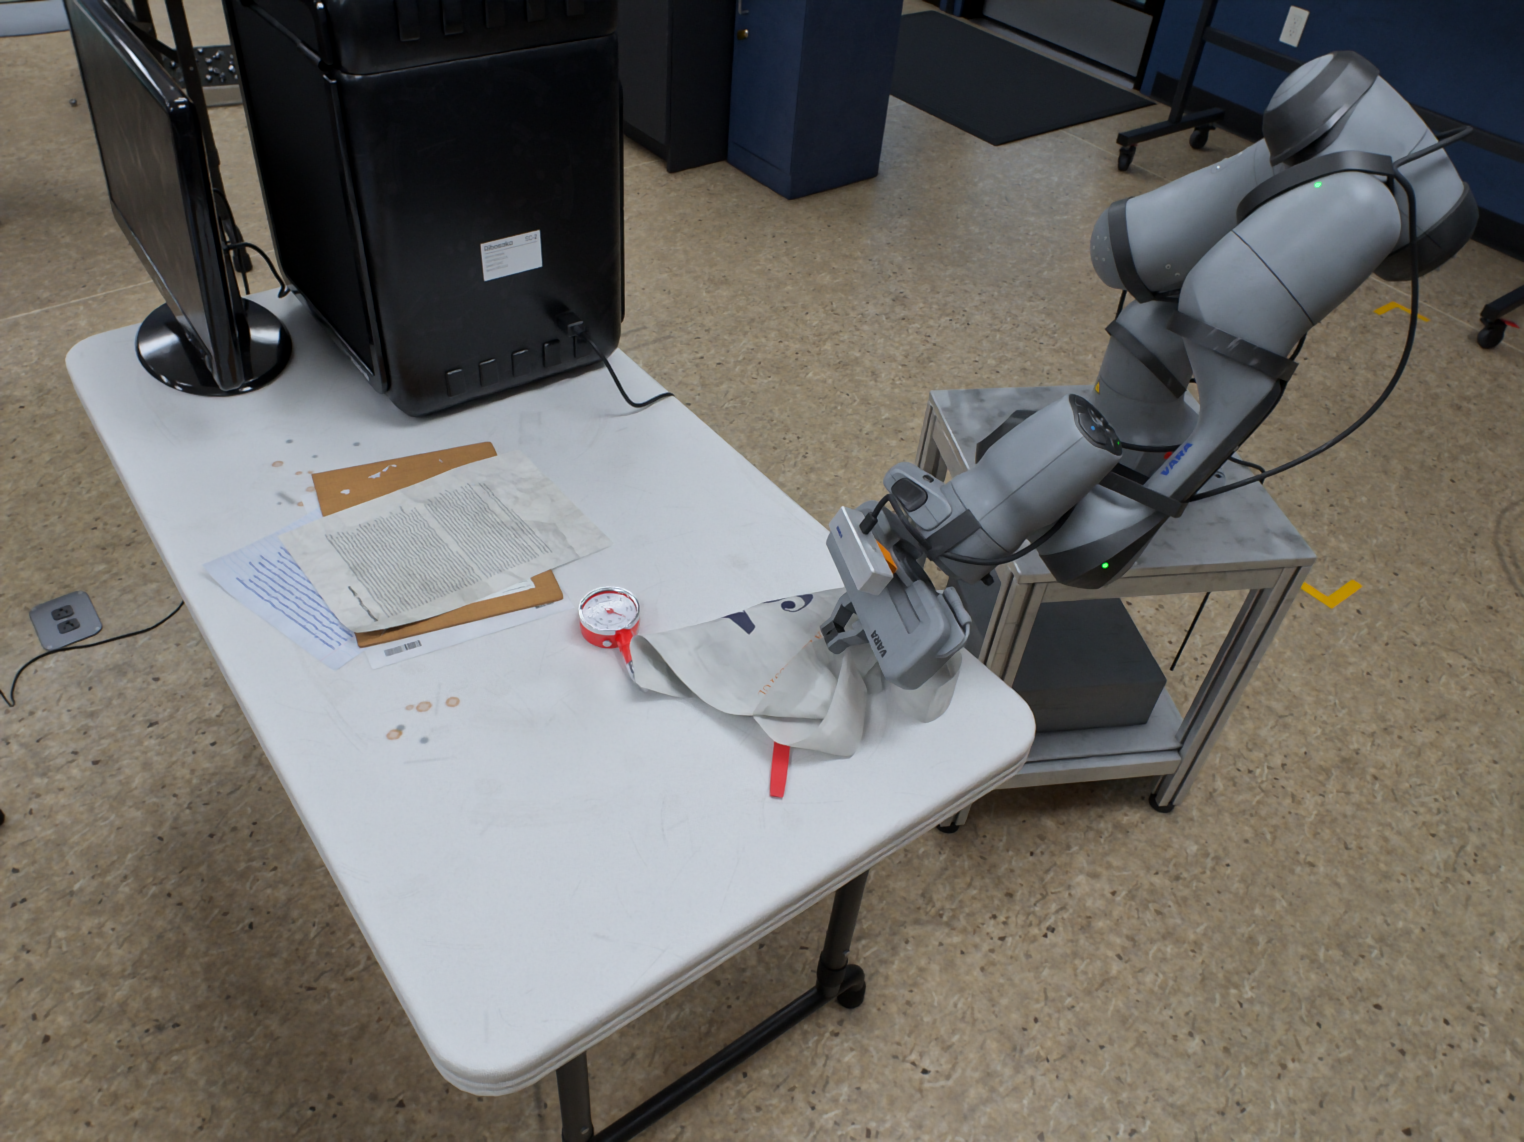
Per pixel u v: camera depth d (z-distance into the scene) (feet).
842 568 3.600
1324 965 5.353
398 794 3.254
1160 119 13.520
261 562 3.911
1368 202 2.966
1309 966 5.344
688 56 10.694
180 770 5.706
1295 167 3.092
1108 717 5.650
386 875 3.060
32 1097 4.477
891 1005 5.061
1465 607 7.347
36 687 6.021
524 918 2.995
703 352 8.971
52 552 6.787
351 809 3.206
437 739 3.409
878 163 11.553
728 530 4.222
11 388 7.976
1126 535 3.397
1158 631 6.974
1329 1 11.934
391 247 3.977
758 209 10.920
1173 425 4.760
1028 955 5.291
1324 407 9.018
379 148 3.738
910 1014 5.037
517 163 4.073
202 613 3.722
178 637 6.363
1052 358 9.271
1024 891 5.544
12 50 12.721
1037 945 5.333
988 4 15.728
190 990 4.867
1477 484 8.394
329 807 3.205
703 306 9.497
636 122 11.369
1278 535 4.817
